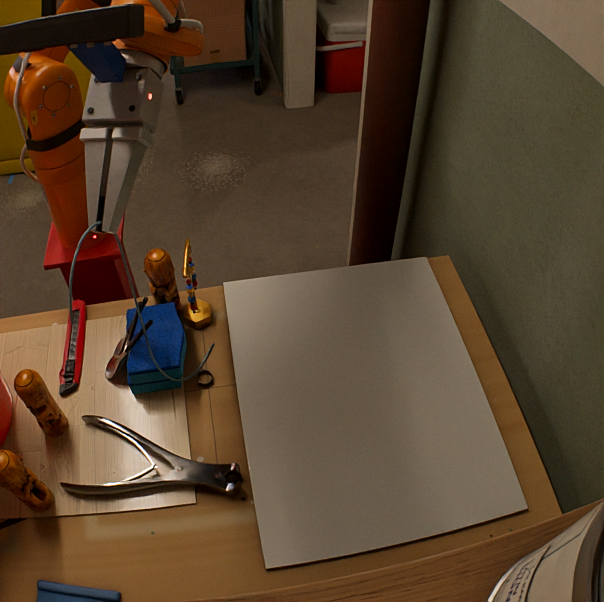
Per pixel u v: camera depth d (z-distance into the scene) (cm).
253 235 192.6
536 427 71.0
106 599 49.6
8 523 54.7
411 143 103.8
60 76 64.8
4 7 158.7
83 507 56.8
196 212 200.3
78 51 39.5
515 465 61.4
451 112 83.5
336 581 26.1
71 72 66.9
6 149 207.3
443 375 69.1
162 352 64.6
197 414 65.7
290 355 70.8
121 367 69.3
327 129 237.4
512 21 59.5
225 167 218.2
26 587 49.9
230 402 66.9
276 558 53.9
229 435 64.0
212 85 264.6
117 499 57.7
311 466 61.0
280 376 68.7
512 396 67.6
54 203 79.2
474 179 80.2
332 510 57.6
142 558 53.7
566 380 62.5
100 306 76.2
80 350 70.1
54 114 67.5
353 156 224.2
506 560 26.5
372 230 108.8
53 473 59.2
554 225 60.9
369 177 99.7
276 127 237.9
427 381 68.5
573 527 19.6
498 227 75.3
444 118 86.6
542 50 55.1
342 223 197.2
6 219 199.1
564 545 18.6
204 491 59.3
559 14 49.8
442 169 91.5
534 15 54.5
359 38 236.9
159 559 53.8
